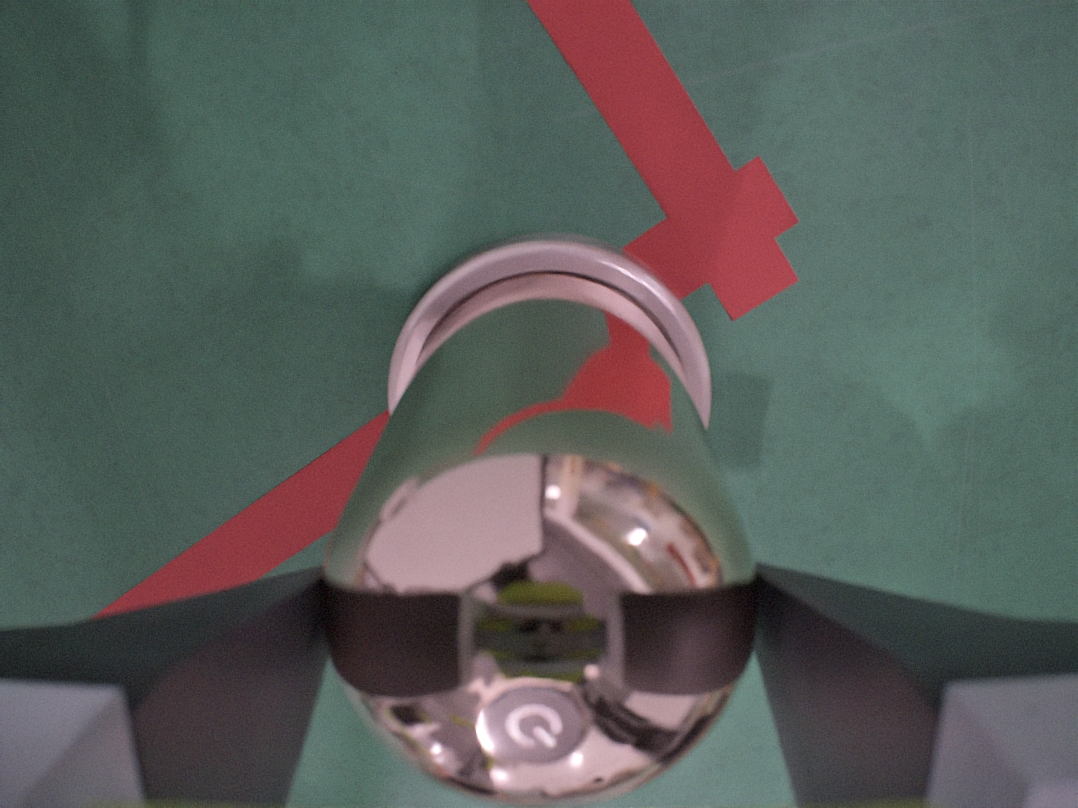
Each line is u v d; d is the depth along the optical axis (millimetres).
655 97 164
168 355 187
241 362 187
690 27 160
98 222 176
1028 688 54
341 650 96
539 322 131
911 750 60
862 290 177
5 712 52
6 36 162
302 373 187
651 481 92
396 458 98
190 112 168
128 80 165
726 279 177
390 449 102
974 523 197
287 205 174
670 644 88
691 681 90
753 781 227
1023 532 197
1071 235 172
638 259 173
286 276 180
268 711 85
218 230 176
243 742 77
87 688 55
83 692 54
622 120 166
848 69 162
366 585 92
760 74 163
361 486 100
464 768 92
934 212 171
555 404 98
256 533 202
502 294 153
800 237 174
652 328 155
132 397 190
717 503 97
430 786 230
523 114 167
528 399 99
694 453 102
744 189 170
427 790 231
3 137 170
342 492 197
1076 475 192
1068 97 162
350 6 160
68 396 191
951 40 159
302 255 178
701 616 90
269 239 177
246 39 162
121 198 174
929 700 57
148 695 59
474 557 86
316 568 114
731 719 219
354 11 160
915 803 59
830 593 91
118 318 184
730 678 96
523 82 164
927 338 181
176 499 200
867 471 192
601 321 137
